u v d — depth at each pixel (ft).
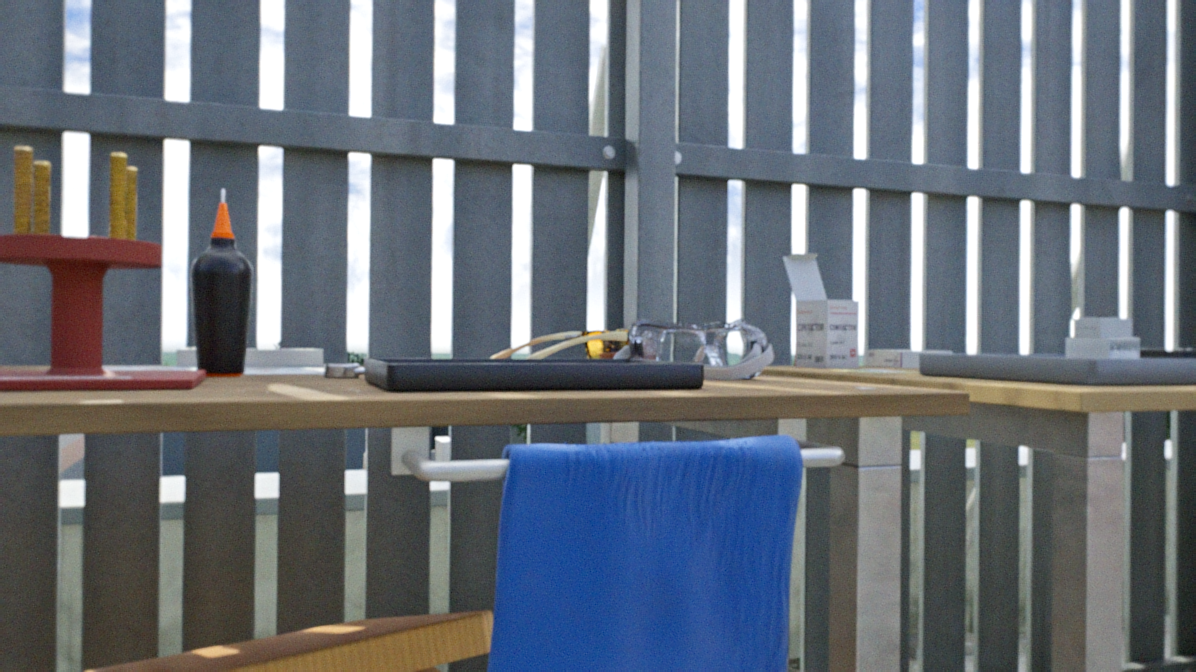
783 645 1.997
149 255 2.298
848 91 5.326
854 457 2.429
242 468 4.266
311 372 3.192
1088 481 2.664
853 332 4.311
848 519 2.451
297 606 4.343
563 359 2.794
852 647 2.428
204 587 4.212
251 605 4.277
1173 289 6.191
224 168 4.244
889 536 2.441
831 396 2.270
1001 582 5.672
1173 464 6.177
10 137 3.968
